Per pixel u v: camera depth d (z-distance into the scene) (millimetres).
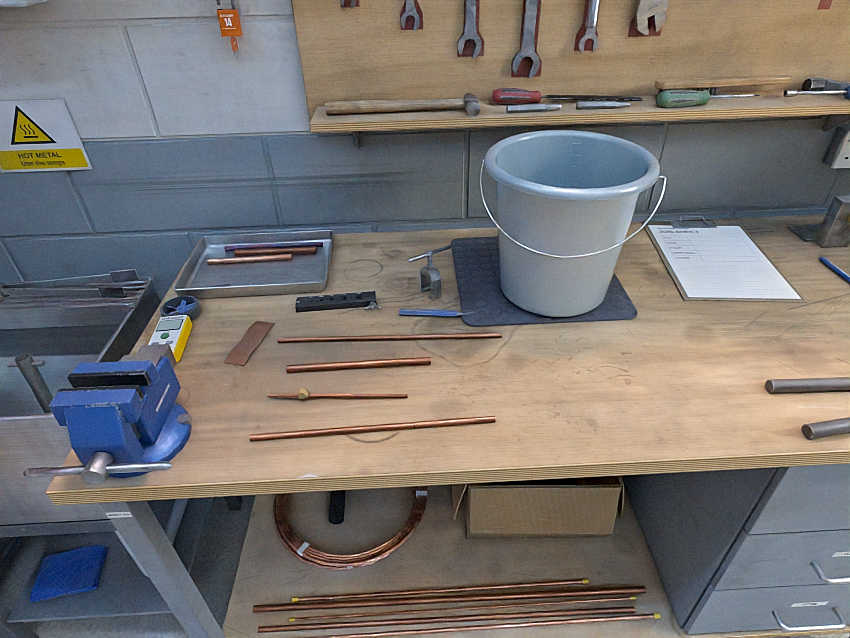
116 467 671
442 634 1204
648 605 1246
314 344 953
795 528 933
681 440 767
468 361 910
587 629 1207
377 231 1331
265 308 1044
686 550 1158
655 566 1319
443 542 1379
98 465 665
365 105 1053
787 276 1098
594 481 1466
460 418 797
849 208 1128
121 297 1134
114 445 677
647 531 1357
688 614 1163
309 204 1279
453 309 1029
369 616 1238
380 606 1255
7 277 1358
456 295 1066
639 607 1242
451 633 1205
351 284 1105
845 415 798
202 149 1187
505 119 1041
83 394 674
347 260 1182
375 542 1383
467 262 1156
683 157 1253
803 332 954
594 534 1372
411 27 1044
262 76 1103
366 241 1249
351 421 807
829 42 1098
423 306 1039
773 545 964
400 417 812
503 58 1086
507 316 1000
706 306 1021
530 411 816
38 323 1264
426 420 806
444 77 1103
